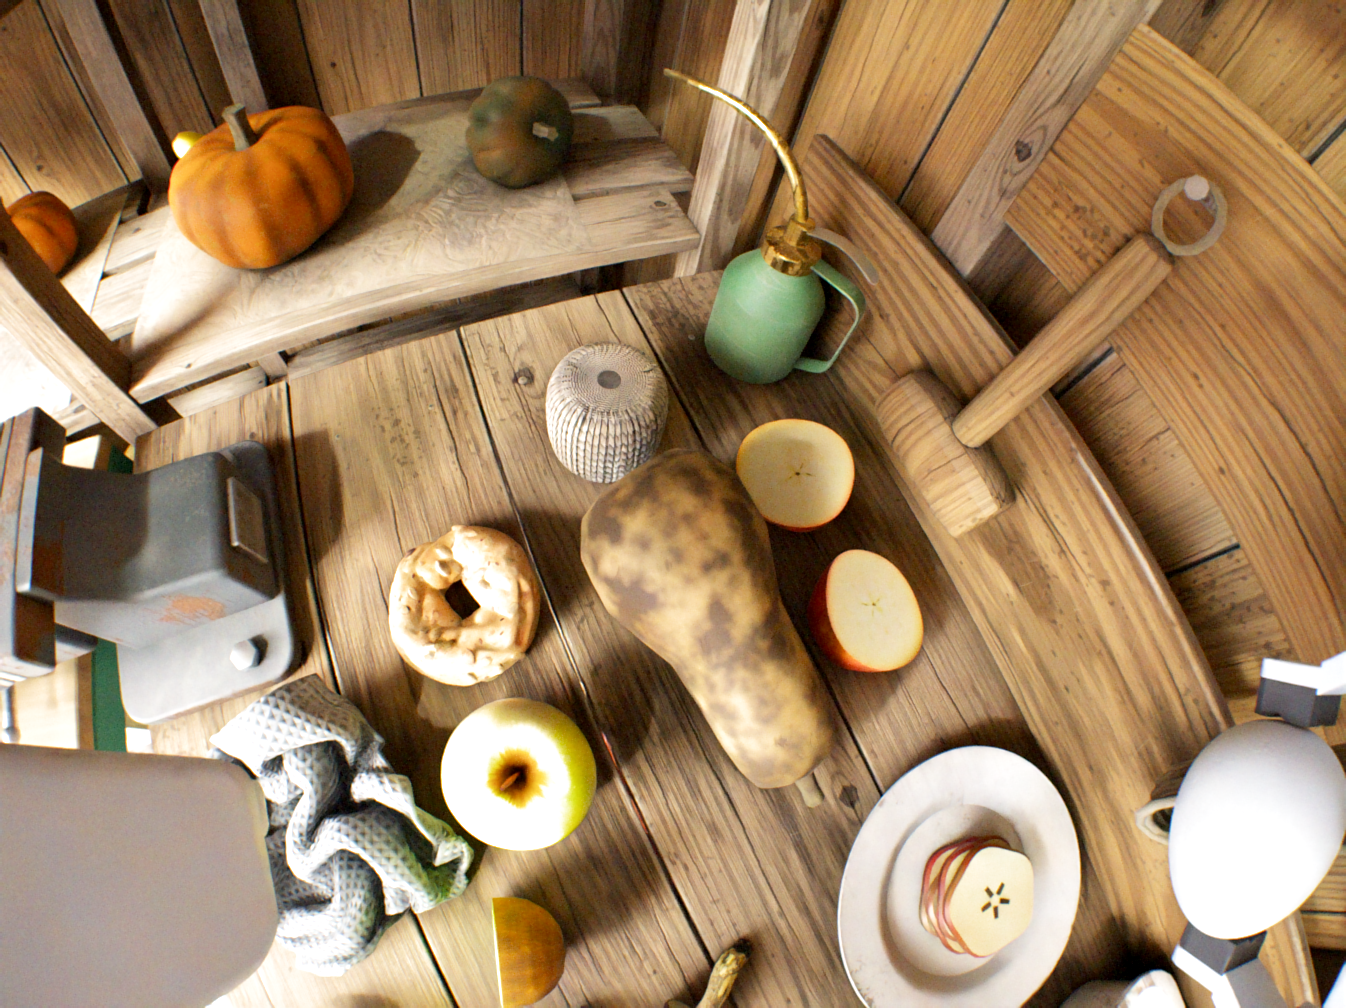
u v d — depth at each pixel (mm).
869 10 321
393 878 207
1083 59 176
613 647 314
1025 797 297
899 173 372
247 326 352
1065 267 222
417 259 408
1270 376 150
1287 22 115
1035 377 221
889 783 305
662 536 248
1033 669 318
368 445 337
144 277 354
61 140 346
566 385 301
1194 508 252
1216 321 165
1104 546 249
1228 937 72
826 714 265
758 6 294
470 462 346
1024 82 252
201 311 350
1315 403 136
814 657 335
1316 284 122
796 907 265
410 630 267
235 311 356
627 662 312
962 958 255
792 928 259
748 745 253
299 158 322
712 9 475
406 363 369
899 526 386
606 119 552
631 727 296
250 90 420
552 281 1016
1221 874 75
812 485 340
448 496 333
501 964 187
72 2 211
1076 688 287
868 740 315
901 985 237
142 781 52
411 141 482
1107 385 285
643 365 316
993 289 325
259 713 203
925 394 290
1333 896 169
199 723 241
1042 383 222
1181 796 96
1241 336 157
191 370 330
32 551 152
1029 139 220
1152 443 268
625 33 585
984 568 339
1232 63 148
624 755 288
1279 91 135
